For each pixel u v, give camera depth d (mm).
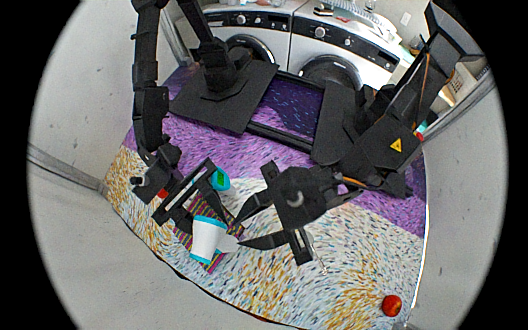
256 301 298
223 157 440
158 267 282
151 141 202
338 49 656
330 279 314
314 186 85
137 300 146
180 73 619
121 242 252
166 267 307
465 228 167
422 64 91
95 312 61
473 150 178
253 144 454
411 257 306
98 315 61
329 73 1263
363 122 377
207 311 233
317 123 482
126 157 449
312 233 361
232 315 255
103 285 109
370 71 662
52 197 113
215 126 482
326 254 339
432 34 70
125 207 377
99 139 356
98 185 369
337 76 1252
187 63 626
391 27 461
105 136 383
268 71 533
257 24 696
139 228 355
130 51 348
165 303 182
